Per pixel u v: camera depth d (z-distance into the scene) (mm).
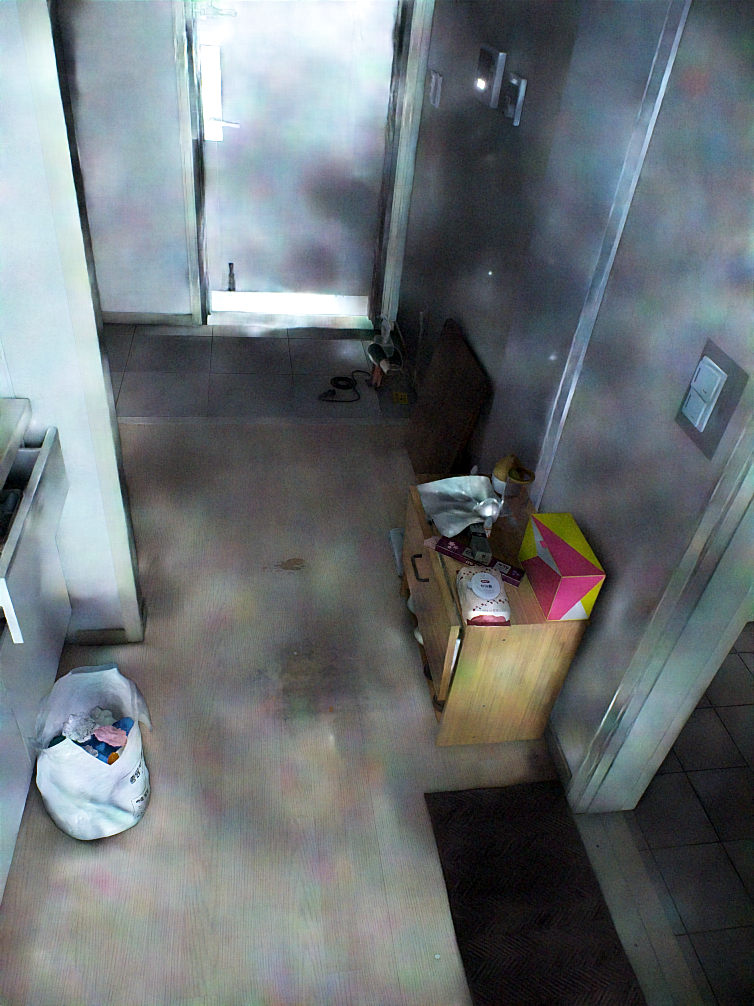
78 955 1538
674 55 1417
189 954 1560
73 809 1636
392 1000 1529
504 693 1908
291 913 1644
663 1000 1576
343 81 3448
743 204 1231
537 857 1794
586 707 1834
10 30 1234
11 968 1508
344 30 3321
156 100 3255
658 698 1606
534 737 2063
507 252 2338
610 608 1705
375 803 1871
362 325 4125
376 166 3707
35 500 1529
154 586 2393
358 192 3774
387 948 1606
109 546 1963
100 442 1757
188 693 2079
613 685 1696
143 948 1560
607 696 1726
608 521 1708
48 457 1632
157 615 2296
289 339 3905
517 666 1842
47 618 1832
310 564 2547
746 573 1378
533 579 1819
